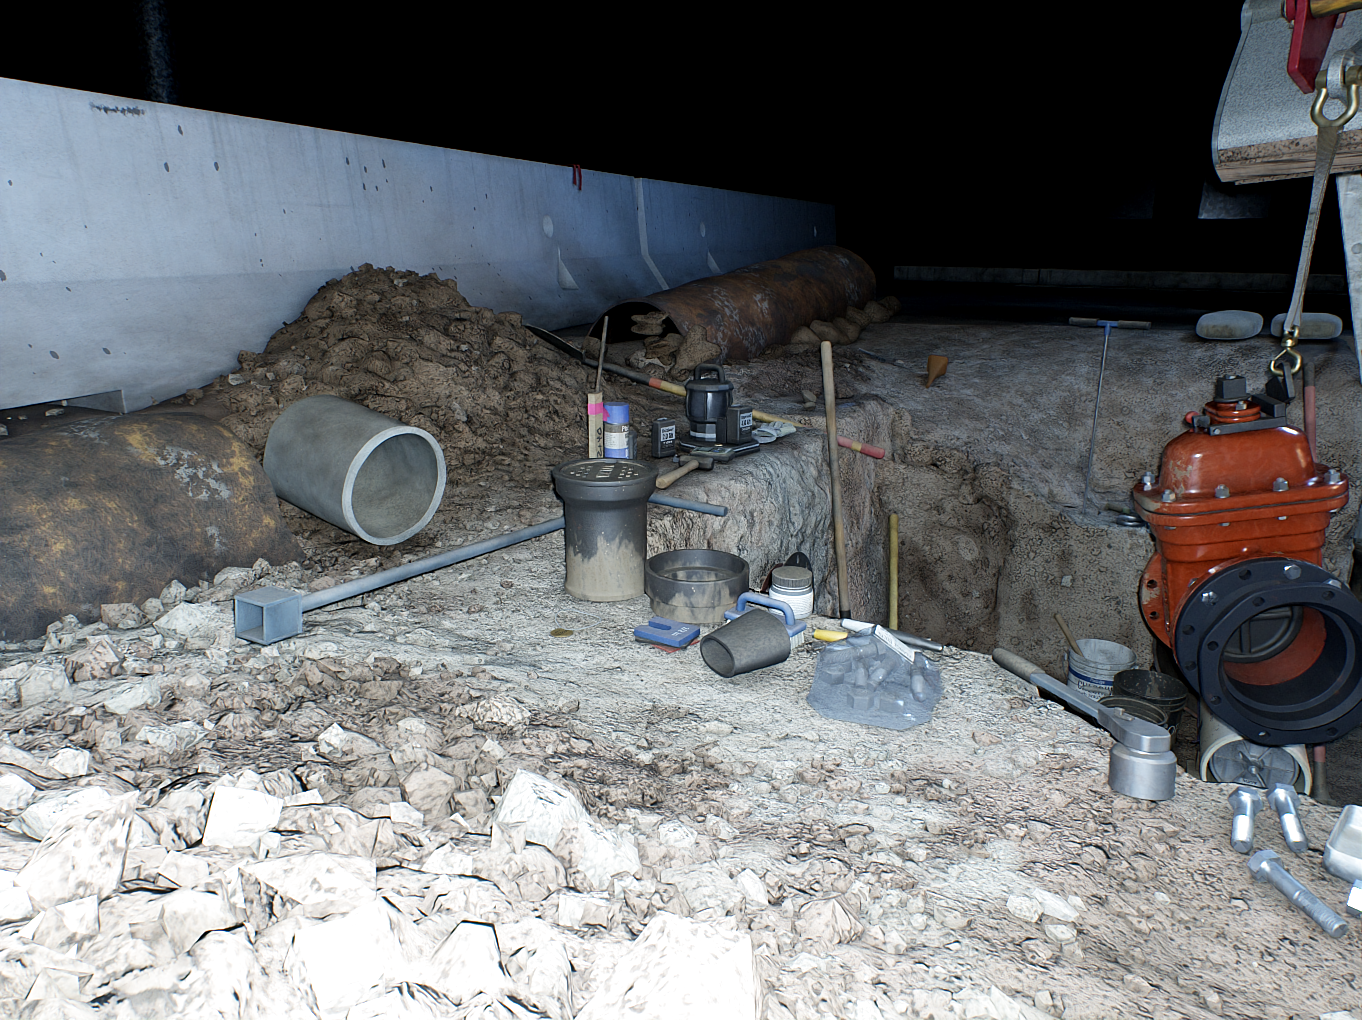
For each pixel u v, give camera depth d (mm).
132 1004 476
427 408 2860
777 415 3747
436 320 3278
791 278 5185
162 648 1496
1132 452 4410
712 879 919
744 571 1904
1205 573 2404
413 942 592
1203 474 2399
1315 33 2273
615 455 2668
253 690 1326
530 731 1338
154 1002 478
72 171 2612
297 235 3397
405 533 2307
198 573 1961
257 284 3193
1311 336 4490
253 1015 498
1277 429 2364
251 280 3180
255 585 1992
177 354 2773
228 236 3108
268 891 590
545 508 2460
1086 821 1227
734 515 2809
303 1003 513
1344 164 2326
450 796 994
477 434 2868
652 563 1974
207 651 1419
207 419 2184
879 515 4227
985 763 1374
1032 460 4291
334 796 1027
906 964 865
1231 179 2512
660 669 1682
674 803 1206
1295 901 1101
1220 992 967
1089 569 4000
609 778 1227
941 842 1158
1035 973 893
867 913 979
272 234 3286
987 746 1444
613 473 1982
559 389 3262
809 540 3268
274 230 3295
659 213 6686
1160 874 1156
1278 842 1228
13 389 2318
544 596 2011
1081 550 3996
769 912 934
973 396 4566
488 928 593
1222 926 1078
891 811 1204
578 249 5501
